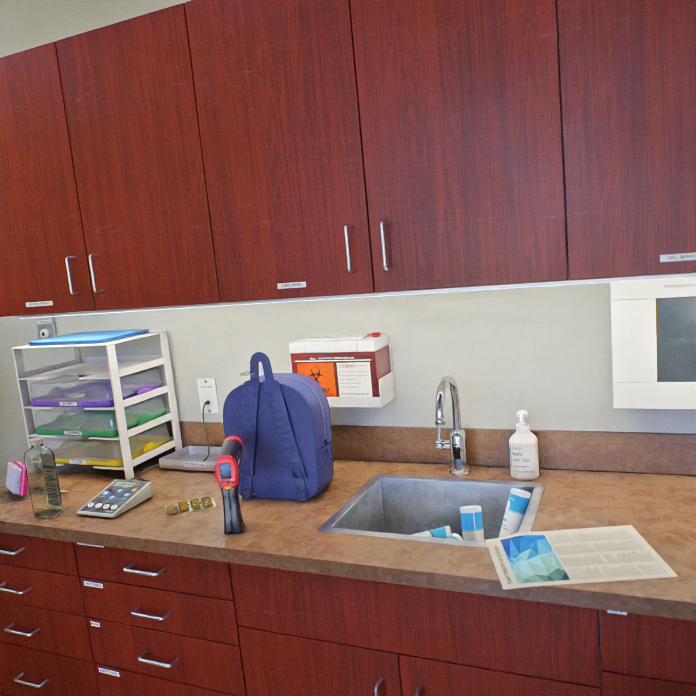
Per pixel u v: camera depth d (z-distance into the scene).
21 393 2.010
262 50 1.445
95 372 1.981
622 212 1.218
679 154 1.164
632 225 1.215
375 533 1.391
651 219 1.201
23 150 1.773
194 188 1.578
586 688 1.159
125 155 1.641
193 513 1.602
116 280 1.724
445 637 1.253
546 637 1.172
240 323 1.985
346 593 1.325
